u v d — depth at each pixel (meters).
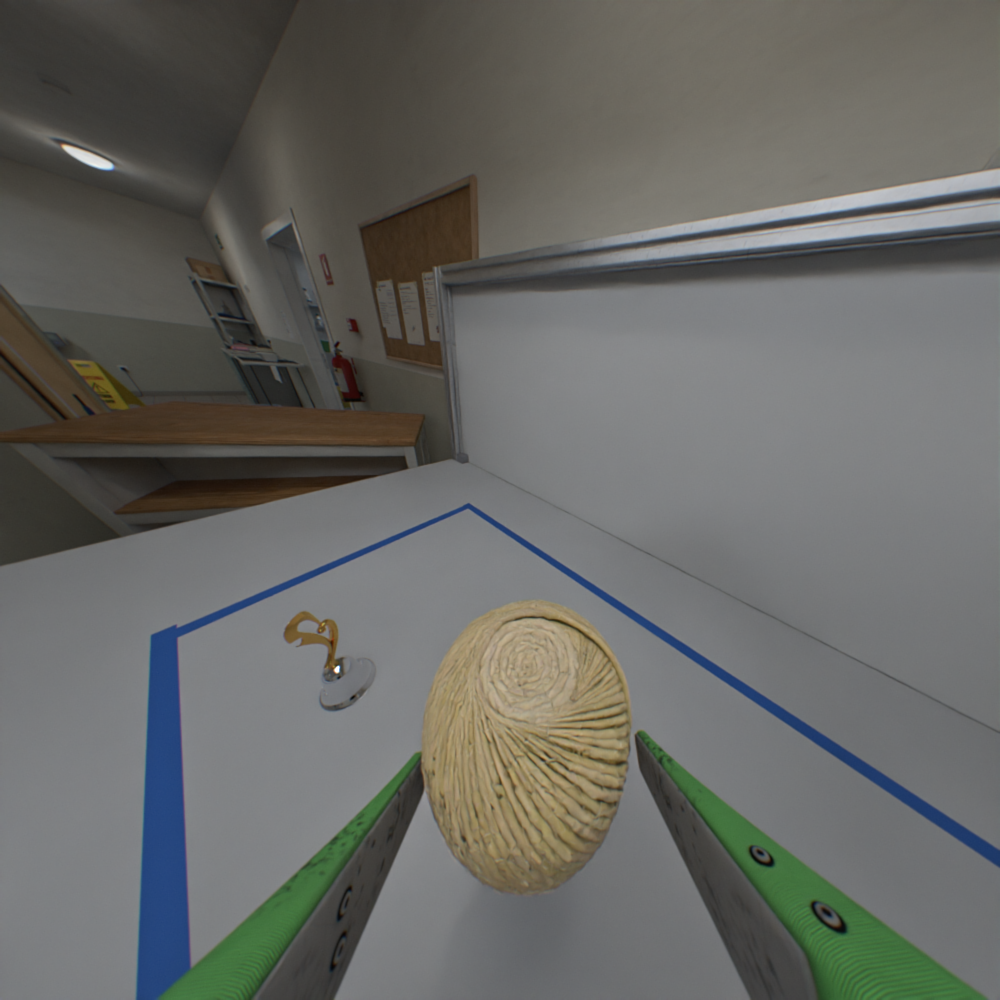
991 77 0.358
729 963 0.196
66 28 1.293
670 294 0.420
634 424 0.542
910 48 0.382
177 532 0.511
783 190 0.500
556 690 0.070
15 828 0.208
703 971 0.192
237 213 2.536
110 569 0.421
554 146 0.704
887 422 0.329
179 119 1.794
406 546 0.558
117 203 3.182
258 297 3.282
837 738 0.338
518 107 0.721
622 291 0.462
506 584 0.499
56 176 2.876
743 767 0.300
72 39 1.344
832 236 0.282
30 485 0.979
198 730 0.271
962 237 0.250
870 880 0.239
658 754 0.072
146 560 0.445
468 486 0.848
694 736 0.321
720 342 0.403
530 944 0.193
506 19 0.662
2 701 0.271
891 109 0.408
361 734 0.284
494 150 0.805
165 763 0.248
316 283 2.018
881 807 0.285
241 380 3.705
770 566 0.479
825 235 0.285
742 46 0.468
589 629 0.093
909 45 0.382
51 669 0.300
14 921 0.178
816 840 0.257
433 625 0.406
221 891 0.196
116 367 3.616
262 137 1.663
